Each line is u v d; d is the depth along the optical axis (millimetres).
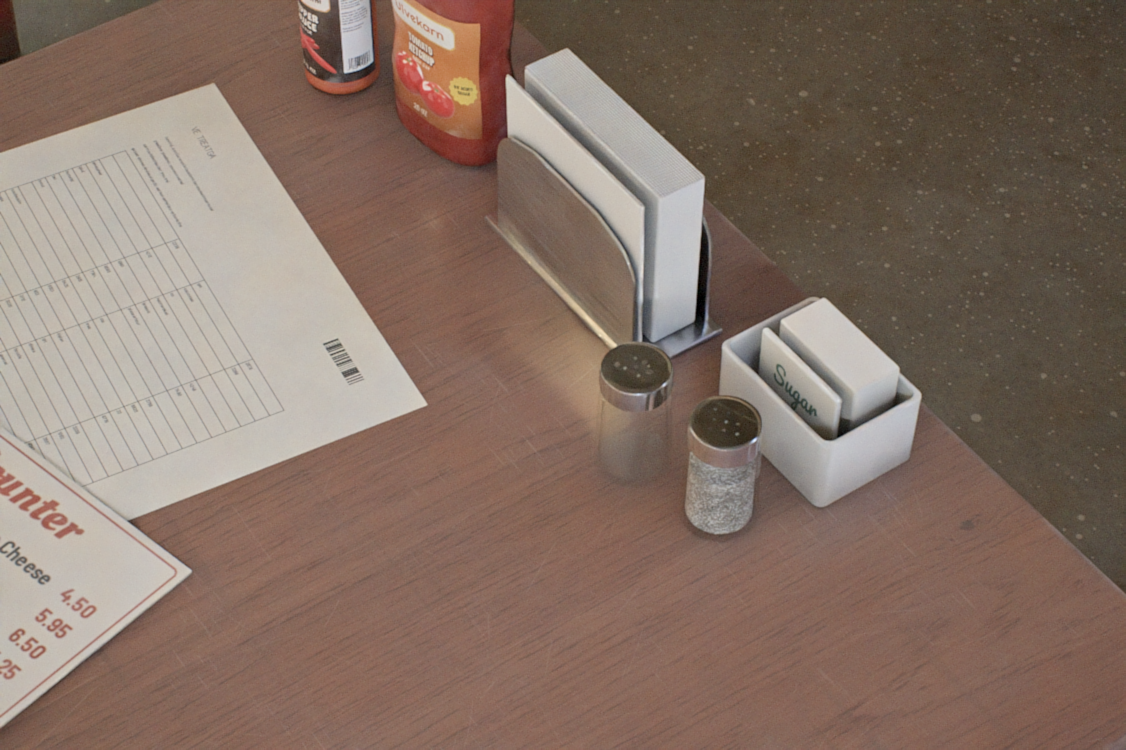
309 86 1496
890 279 2444
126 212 1420
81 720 1182
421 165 1449
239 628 1220
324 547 1255
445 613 1227
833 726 1183
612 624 1223
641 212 1265
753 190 2530
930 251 2471
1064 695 1196
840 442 1240
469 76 1395
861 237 2484
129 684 1196
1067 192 2532
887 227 2494
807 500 1278
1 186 1434
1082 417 2322
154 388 1327
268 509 1271
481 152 1436
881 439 1263
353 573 1244
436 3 1364
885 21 2716
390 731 1179
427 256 1398
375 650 1211
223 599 1232
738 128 2594
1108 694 1197
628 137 1297
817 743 1176
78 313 1365
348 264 1393
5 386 1328
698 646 1215
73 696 1191
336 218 1418
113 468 1289
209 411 1316
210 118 1475
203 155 1453
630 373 1242
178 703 1189
